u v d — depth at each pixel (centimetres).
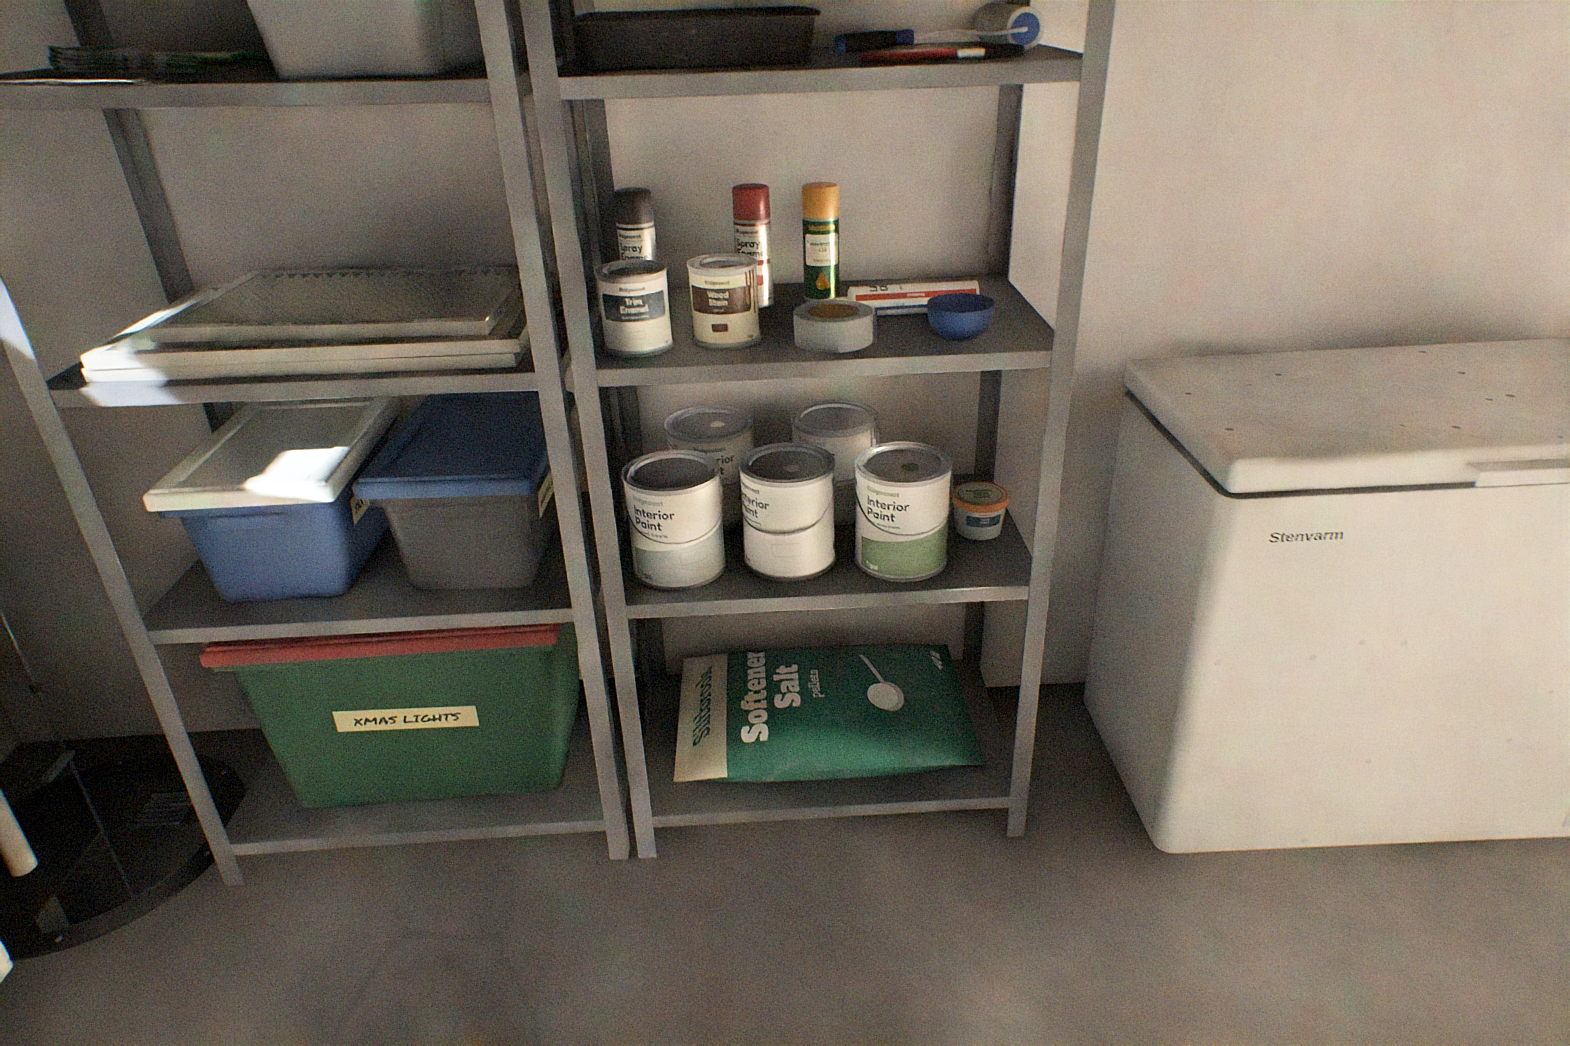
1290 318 203.7
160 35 171.0
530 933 184.2
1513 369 182.8
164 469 206.7
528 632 177.7
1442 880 190.1
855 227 190.8
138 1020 172.1
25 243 185.3
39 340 193.5
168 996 175.9
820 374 154.4
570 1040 165.6
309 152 180.2
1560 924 181.4
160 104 132.9
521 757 195.0
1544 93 186.5
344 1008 172.3
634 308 153.5
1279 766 182.1
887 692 207.1
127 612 167.3
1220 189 191.1
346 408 192.2
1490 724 179.6
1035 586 173.9
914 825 204.5
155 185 180.0
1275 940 179.1
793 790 199.9
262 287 177.9
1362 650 170.8
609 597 170.7
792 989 172.5
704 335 159.3
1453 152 190.3
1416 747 181.4
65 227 184.3
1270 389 178.1
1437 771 184.3
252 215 184.7
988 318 156.6
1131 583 196.7
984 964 175.8
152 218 182.5
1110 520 206.7
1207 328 203.7
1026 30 148.9
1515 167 192.3
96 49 157.2
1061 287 149.6
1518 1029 164.3
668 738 214.7
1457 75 184.1
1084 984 172.0
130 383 151.7
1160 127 185.3
